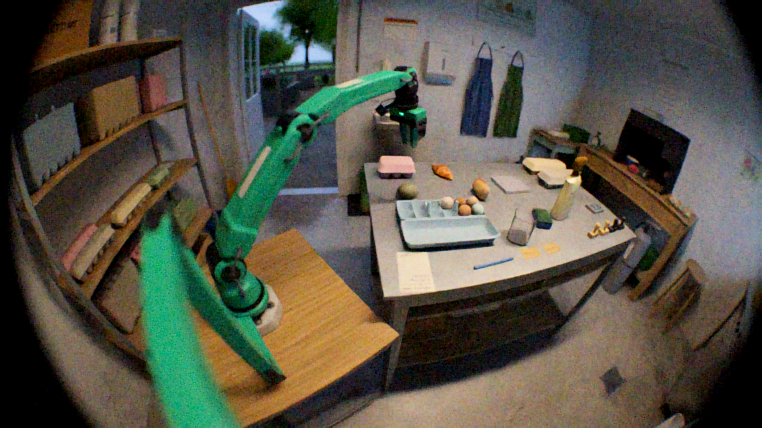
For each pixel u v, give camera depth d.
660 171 1.361
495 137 2.512
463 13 1.782
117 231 0.549
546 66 2.124
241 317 0.467
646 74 1.311
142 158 0.953
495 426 0.753
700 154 0.840
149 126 0.978
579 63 2.115
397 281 0.592
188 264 0.184
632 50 1.385
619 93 1.763
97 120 0.386
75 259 0.280
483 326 1.152
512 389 0.938
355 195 2.599
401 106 0.673
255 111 2.636
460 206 0.807
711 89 0.540
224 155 2.131
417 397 0.952
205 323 0.493
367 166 1.146
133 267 0.619
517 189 1.006
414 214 0.795
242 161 2.210
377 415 0.853
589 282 1.576
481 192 0.914
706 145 0.751
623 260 1.319
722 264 0.505
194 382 0.058
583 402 0.724
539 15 1.798
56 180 0.183
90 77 0.377
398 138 2.038
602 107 2.070
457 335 1.111
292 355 0.483
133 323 0.515
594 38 1.871
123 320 0.457
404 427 0.796
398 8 1.711
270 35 44.975
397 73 0.575
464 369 1.092
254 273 0.695
